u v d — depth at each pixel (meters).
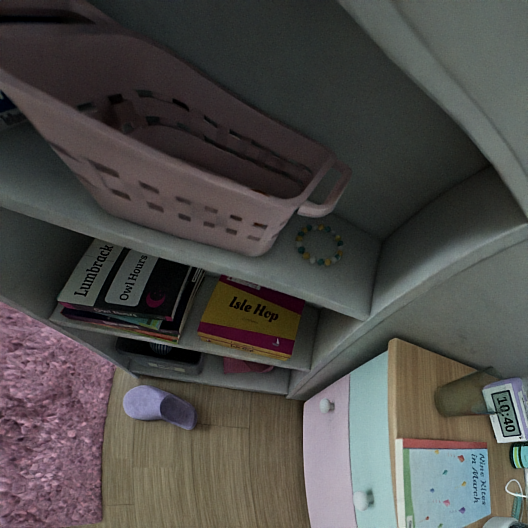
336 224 0.205
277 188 0.111
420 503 0.251
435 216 0.208
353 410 0.344
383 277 0.247
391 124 0.101
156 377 0.169
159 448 0.165
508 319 0.291
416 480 0.255
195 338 0.167
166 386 0.200
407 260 0.222
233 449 0.378
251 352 0.269
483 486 0.374
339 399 0.383
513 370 0.522
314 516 0.451
